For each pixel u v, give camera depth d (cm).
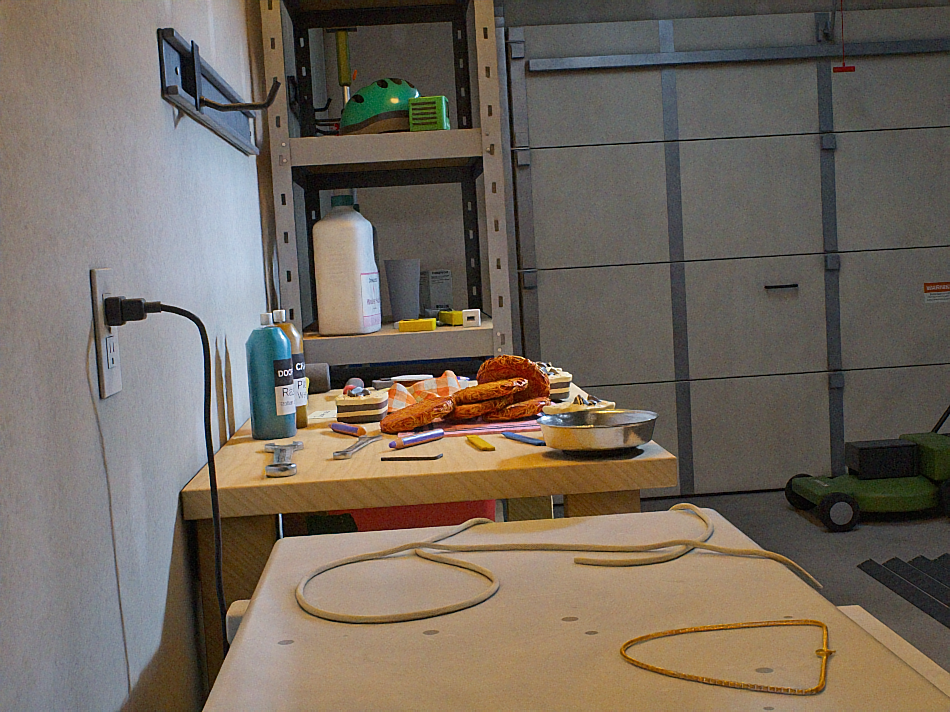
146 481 131.7
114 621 114.1
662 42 570.6
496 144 259.0
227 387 195.6
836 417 588.4
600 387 581.1
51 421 98.0
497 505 306.3
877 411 589.5
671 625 102.4
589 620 105.2
